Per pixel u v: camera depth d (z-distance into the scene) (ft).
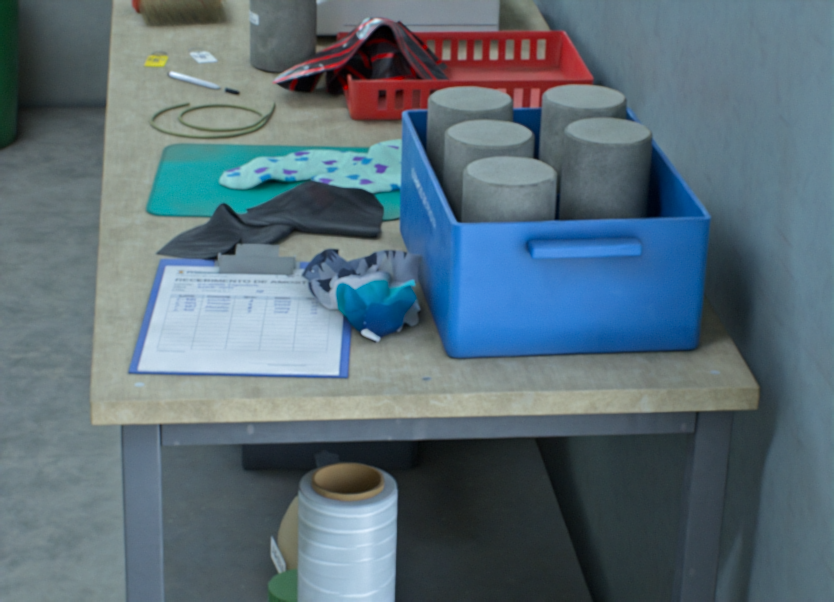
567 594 10.839
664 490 9.958
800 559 7.812
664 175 8.526
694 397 7.895
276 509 11.552
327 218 9.294
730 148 8.668
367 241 9.098
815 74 7.514
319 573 8.515
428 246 8.390
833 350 7.373
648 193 8.782
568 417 7.956
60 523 12.507
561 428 7.972
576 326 8.053
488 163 8.066
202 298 8.458
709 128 8.997
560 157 8.802
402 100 10.797
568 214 8.502
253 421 7.822
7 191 17.390
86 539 12.347
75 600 11.743
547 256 7.821
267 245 8.819
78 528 12.460
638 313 8.067
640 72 10.284
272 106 10.644
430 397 7.778
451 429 7.924
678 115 9.538
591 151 8.332
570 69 11.088
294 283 8.621
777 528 8.102
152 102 10.697
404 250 9.018
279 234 9.047
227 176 9.664
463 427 7.926
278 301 8.453
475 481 11.904
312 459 11.933
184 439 7.822
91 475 13.050
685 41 9.382
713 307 8.991
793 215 7.813
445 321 8.046
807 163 7.629
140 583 8.046
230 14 12.157
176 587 10.794
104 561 12.129
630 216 8.458
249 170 9.691
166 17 12.009
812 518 7.655
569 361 8.062
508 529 11.425
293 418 7.753
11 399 13.960
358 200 9.393
